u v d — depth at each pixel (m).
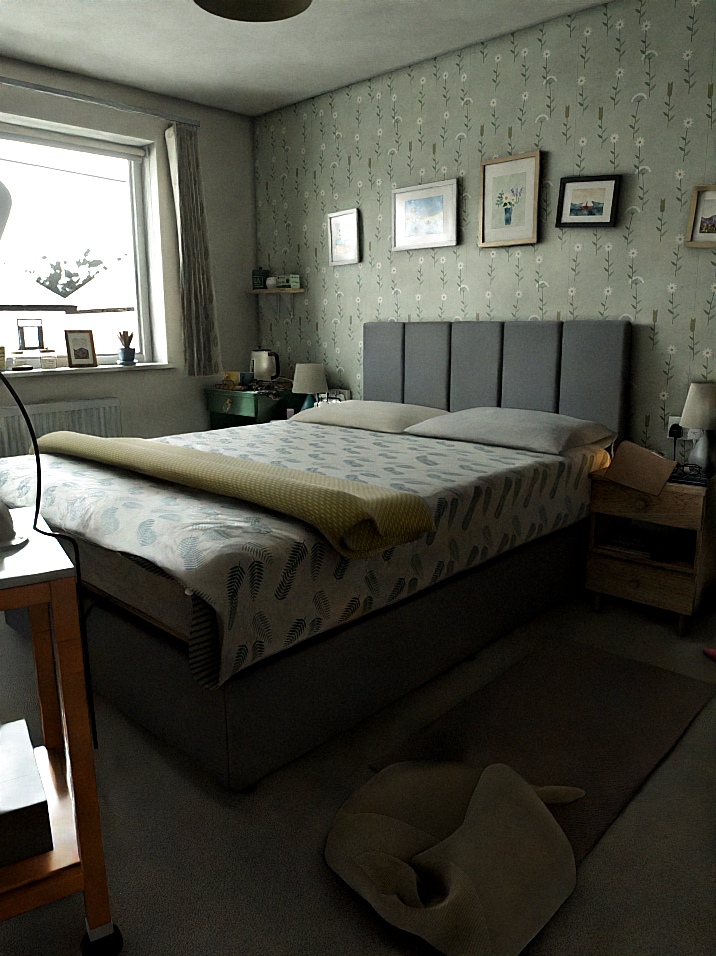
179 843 1.513
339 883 1.400
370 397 3.775
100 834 1.159
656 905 1.332
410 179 3.477
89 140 3.583
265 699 1.638
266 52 3.195
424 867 1.291
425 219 3.425
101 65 3.318
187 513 1.710
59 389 3.586
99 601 1.977
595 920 1.301
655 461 2.473
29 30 2.900
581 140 2.856
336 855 1.390
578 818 1.567
